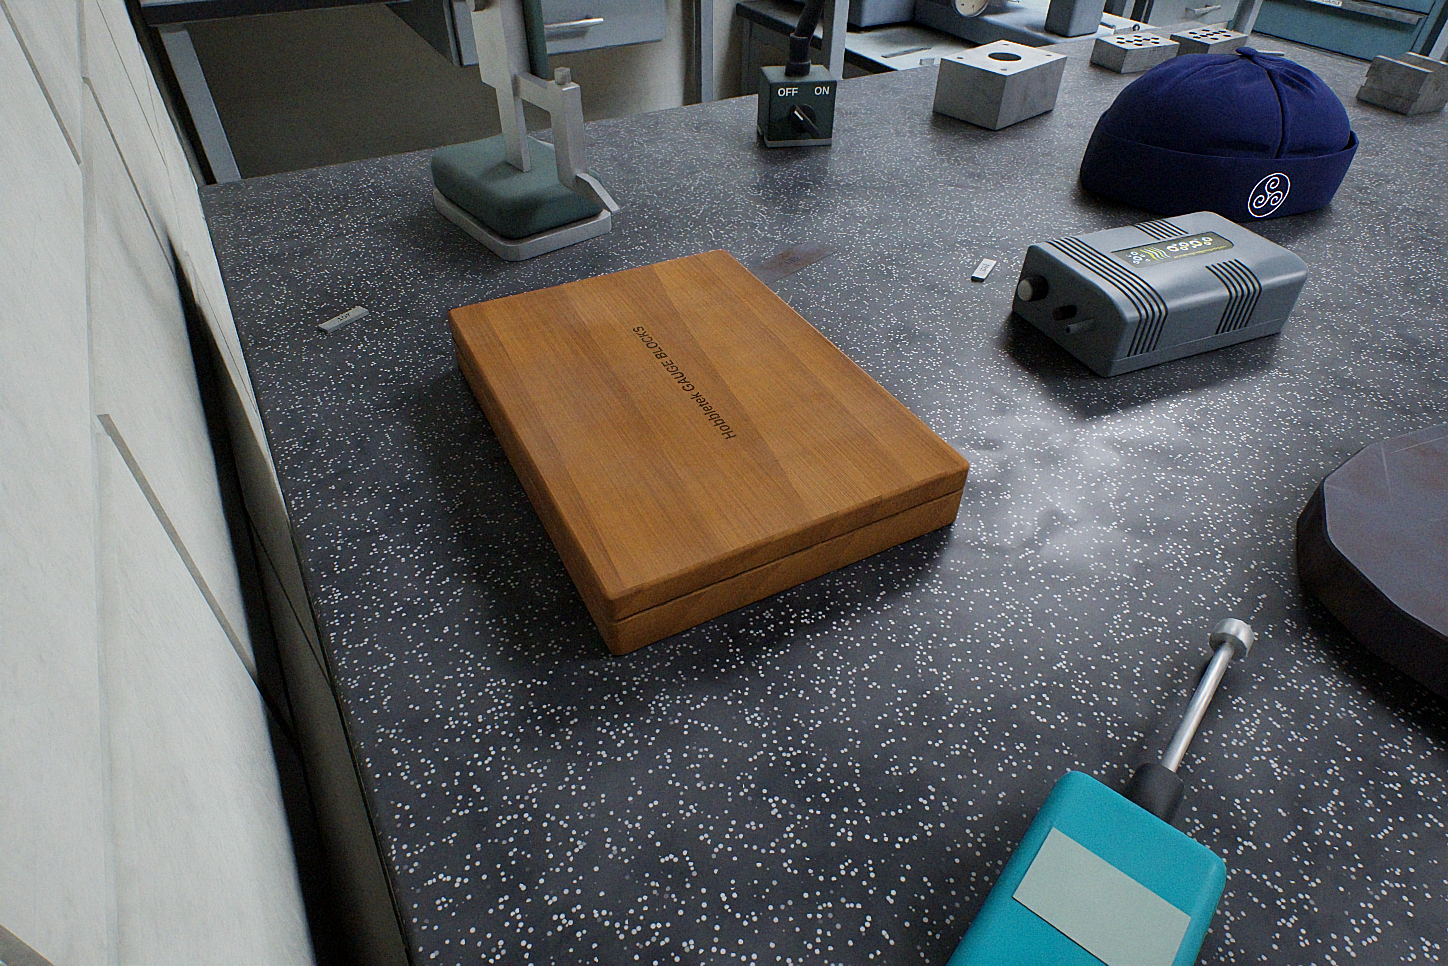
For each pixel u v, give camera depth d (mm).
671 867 279
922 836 289
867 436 395
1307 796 302
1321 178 662
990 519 407
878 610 363
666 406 410
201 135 1445
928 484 374
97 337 311
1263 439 458
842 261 606
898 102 875
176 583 285
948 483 381
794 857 282
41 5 456
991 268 596
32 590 167
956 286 581
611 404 411
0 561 158
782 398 417
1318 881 279
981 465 437
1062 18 1945
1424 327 550
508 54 552
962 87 820
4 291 218
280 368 493
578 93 529
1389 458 406
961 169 741
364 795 613
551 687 331
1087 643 352
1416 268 613
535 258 602
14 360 206
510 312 475
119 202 479
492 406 426
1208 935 266
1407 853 287
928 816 294
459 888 273
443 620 355
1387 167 761
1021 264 607
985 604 367
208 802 232
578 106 533
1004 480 429
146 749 198
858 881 277
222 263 589
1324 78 964
